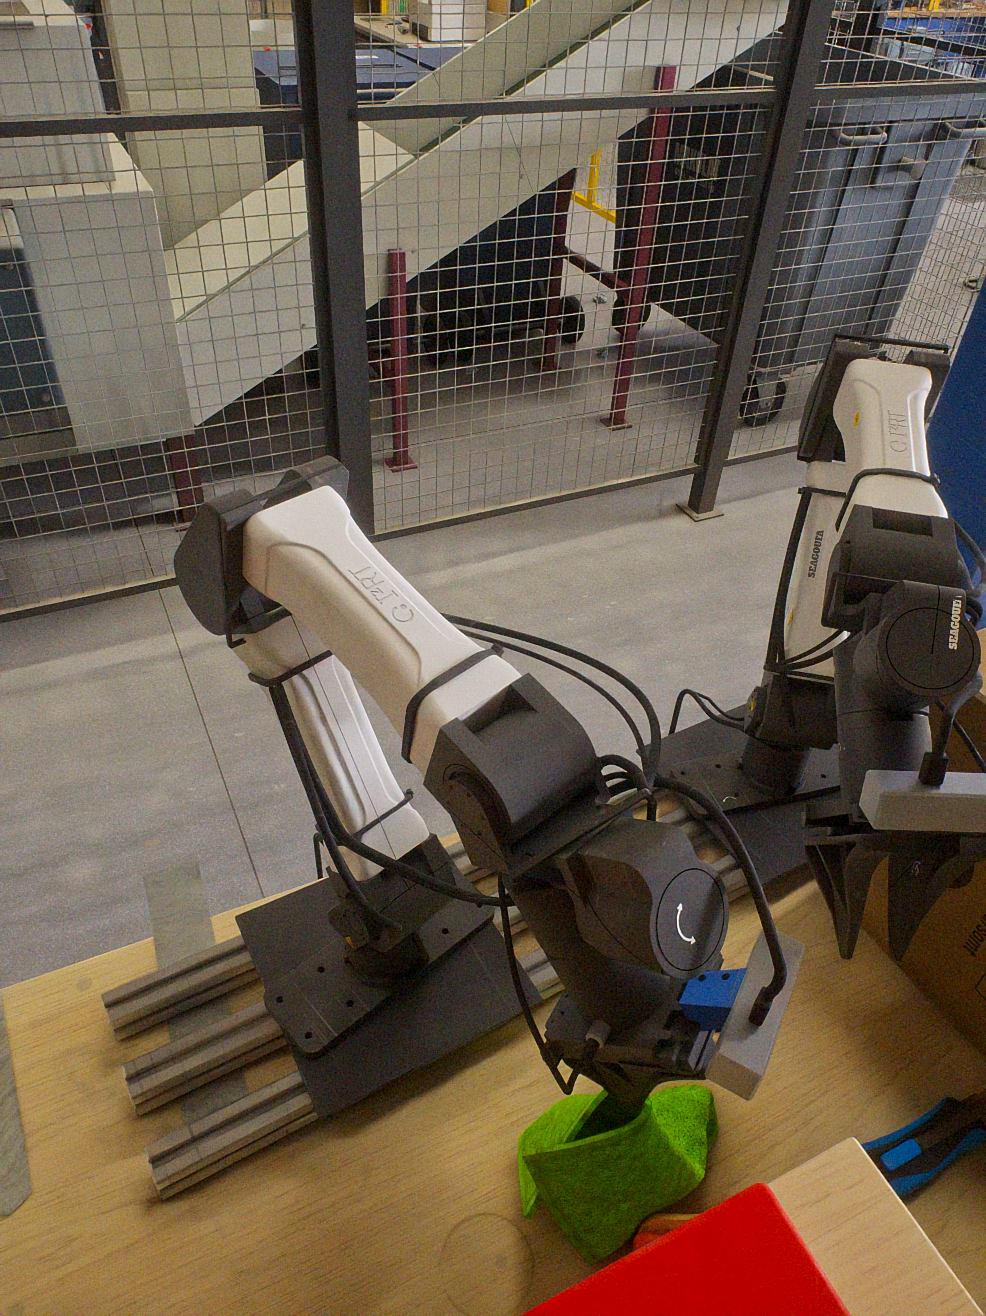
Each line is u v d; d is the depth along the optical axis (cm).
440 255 286.7
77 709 225.7
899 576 61.5
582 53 268.7
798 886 91.6
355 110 190.4
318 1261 65.4
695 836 93.9
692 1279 16.1
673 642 256.2
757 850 89.9
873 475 66.9
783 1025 80.5
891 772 53.1
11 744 216.1
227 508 54.3
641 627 260.6
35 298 206.0
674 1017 52.1
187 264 285.3
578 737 50.1
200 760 215.1
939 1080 77.4
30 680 232.6
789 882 91.9
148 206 230.4
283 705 61.2
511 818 47.1
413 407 357.2
